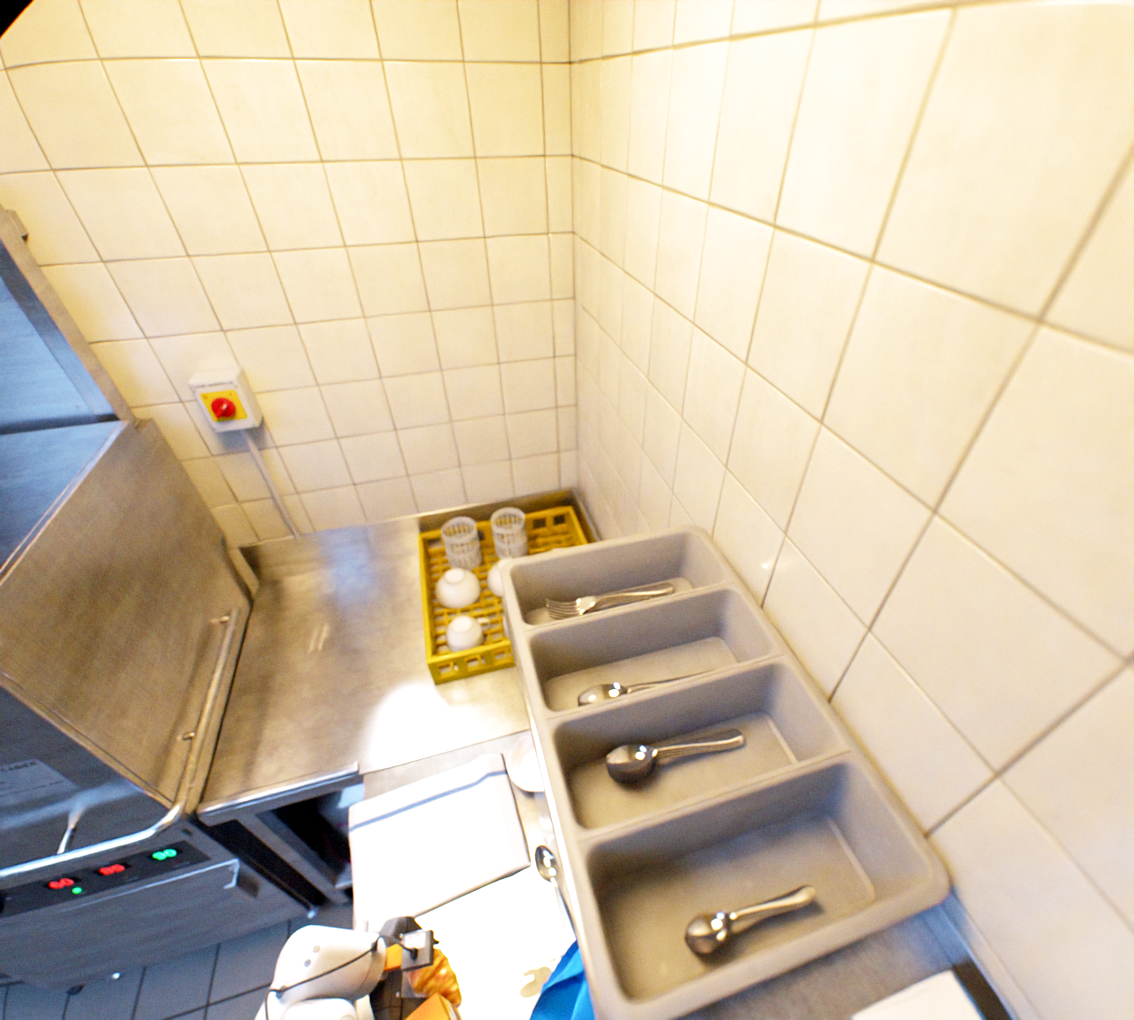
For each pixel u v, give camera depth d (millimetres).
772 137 517
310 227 1082
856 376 471
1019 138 311
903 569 462
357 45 935
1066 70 283
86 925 1215
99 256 1013
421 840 1038
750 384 639
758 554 698
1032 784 381
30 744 790
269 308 1152
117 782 902
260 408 1273
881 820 508
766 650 665
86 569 904
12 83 835
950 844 467
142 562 1058
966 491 388
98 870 1086
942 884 450
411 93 997
